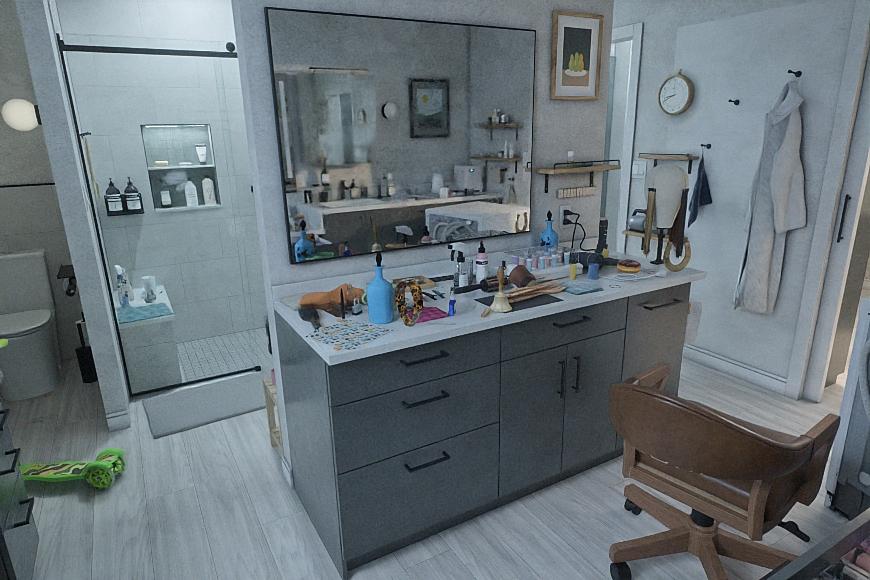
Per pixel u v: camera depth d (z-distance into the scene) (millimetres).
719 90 3158
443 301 2089
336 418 1692
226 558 2007
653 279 2324
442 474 1967
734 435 1392
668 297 2371
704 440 1419
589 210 2868
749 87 3010
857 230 2900
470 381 1926
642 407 1517
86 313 2708
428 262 2453
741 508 1633
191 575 1933
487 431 2026
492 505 2223
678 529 1885
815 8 2677
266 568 1957
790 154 2771
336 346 1673
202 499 2335
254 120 1948
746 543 1828
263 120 1963
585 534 2086
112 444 2770
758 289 2975
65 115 2476
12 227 3514
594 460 2487
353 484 1784
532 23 2421
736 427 1391
